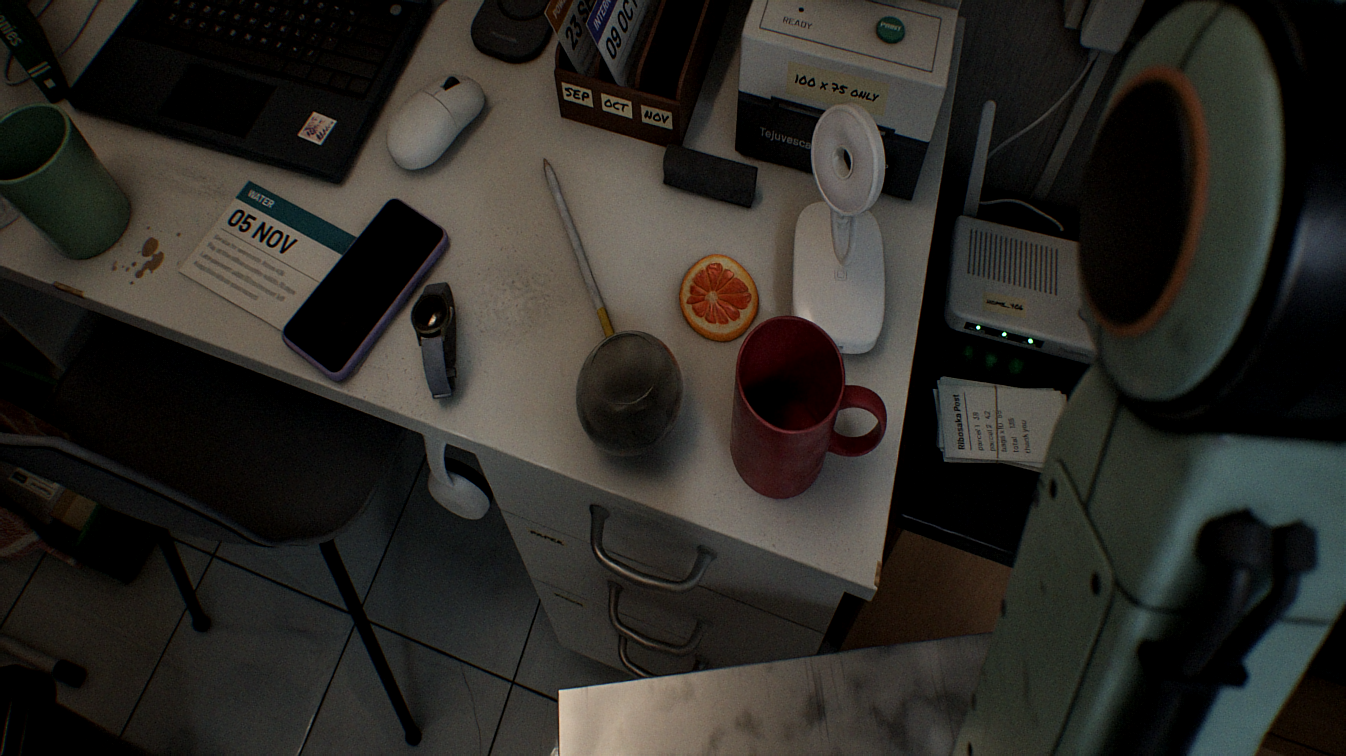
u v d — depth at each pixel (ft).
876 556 2.005
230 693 4.292
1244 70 0.419
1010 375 2.971
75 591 4.538
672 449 2.136
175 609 4.487
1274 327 0.412
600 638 3.756
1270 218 0.403
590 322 2.307
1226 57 0.430
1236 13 0.436
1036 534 0.689
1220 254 0.425
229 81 2.655
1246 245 0.412
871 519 2.046
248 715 4.244
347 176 2.550
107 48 2.729
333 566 3.275
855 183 1.959
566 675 4.309
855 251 2.260
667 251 2.410
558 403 2.198
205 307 2.346
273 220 2.469
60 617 4.476
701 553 2.418
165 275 2.396
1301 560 0.486
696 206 2.481
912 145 2.303
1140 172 0.477
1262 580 0.519
